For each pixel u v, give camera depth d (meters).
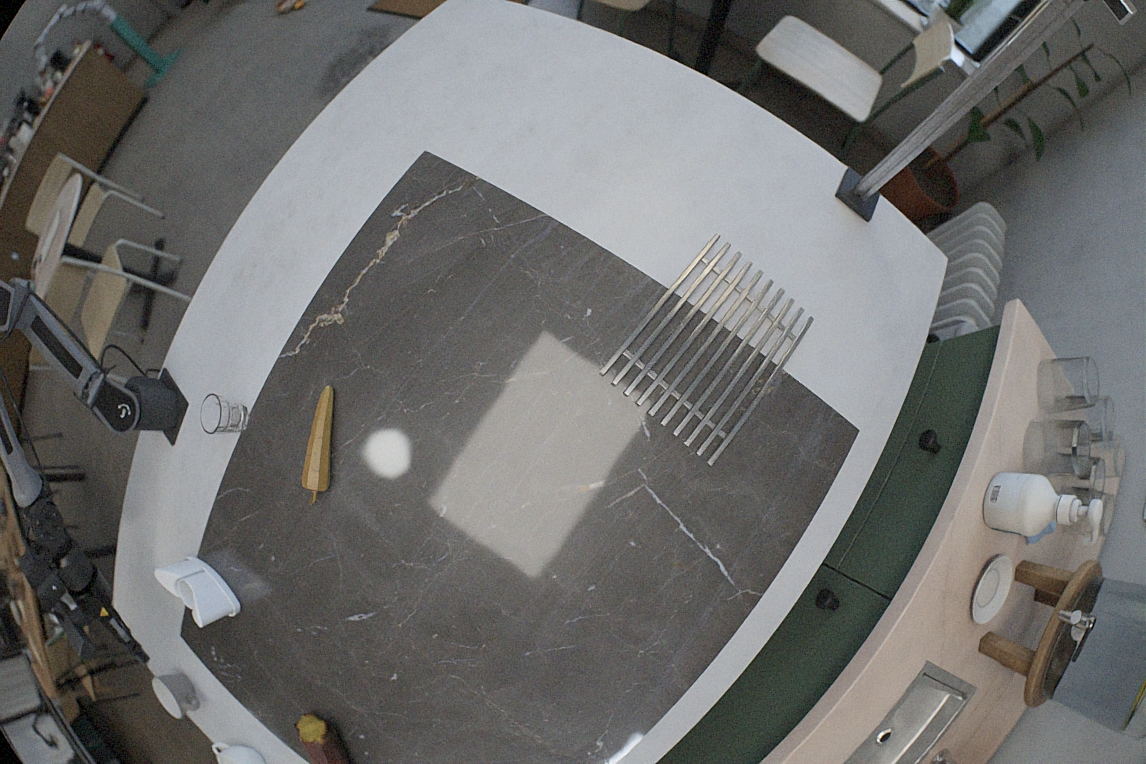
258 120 1.377
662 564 0.417
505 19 0.493
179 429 0.427
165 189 1.353
